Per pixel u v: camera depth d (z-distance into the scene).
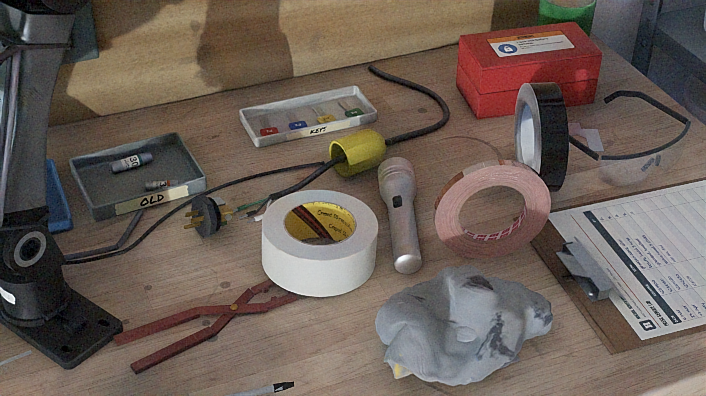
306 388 1.006
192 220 1.160
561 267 1.147
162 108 1.396
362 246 1.094
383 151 1.272
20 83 0.923
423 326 0.987
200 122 1.370
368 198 1.245
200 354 1.040
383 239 1.185
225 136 1.345
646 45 1.711
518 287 1.026
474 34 1.403
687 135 1.361
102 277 1.128
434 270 1.144
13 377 1.013
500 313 0.987
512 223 1.211
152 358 1.027
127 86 1.364
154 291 1.112
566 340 1.062
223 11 1.356
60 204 1.224
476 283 1.006
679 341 1.063
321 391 1.004
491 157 1.316
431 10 1.487
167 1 1.316
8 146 0.925
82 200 1.235
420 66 1.492
